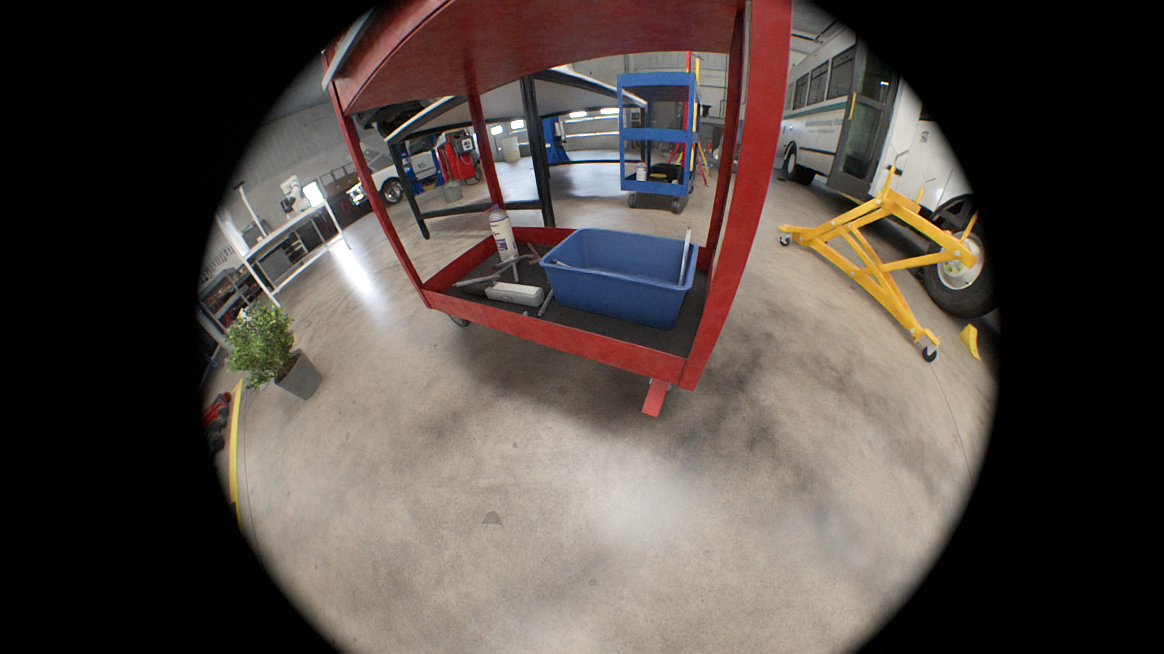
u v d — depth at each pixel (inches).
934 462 9.43
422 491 15.23
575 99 51.95
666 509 14.38
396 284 41.46
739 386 20.67
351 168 179.90
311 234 157.16
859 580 6.64
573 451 17.96
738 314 27.46
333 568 8.39
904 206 16.74
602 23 6.93
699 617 8.75
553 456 17.73
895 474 10.95
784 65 2.83
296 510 10.75
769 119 4.25
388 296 38.33
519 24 6.04
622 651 7.67
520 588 10.83
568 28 7.30
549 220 40.67
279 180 97.47
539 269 27.22
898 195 15.50
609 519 14.25
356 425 19.18
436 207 99.27
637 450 17.69
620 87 34.53
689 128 36.74
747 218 6.87
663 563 11.78
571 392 21.75
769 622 7.23
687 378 14.55
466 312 20.91
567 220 53.33
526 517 14.45
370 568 9.66
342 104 6.94
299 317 41.54
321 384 23.42
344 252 83.87
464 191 120.94
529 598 10.37
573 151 283.17
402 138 35.57
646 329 19.33
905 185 31.94
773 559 10.37
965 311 17.32
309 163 123.55
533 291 21.77
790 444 16.06
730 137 14.60
